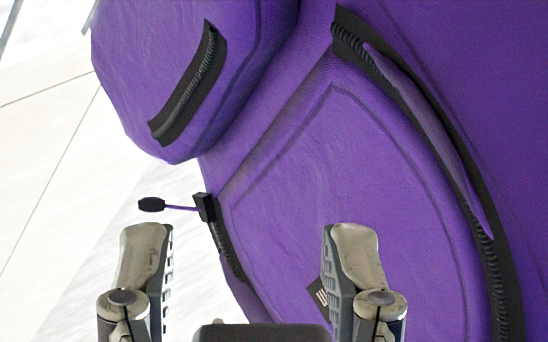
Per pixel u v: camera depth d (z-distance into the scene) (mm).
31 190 3326
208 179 728
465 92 530
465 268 536
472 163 505
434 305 565
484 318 541
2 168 3019
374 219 572
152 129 684
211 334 188
